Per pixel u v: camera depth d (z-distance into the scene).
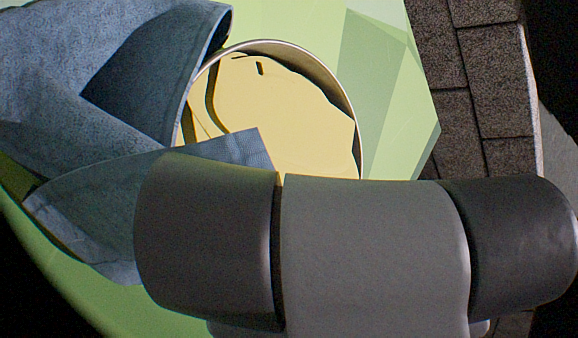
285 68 0.343
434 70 1.688
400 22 0.735
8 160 0.072
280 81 0.312
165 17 0.221
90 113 0.112
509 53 1.537
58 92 0.105
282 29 0.413
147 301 0.126
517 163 1.740
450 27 1.585
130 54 0.196
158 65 0.201
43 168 0.076
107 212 0.080
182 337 0.128
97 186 0.078
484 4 1.472
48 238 0.075
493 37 1.535
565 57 2.507
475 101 1.681
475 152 1.774
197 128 0.195
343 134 0.332
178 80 0.191
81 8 0.161
